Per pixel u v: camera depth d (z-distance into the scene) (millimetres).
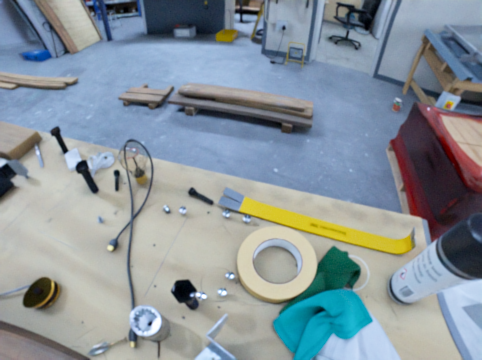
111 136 1812
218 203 453
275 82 2463
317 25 2659
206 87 1958
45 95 2442
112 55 3267
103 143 1753
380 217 452
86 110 2115
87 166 423
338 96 2334
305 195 490
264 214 450
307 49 2846
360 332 298
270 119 1836
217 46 3280
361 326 300
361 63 3162
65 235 398
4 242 374
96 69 2893
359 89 2504
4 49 3928
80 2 3588
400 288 312
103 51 3490
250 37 3653
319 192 1471
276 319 314
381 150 1774
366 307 328
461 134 1146
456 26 1902
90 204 455
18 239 380
